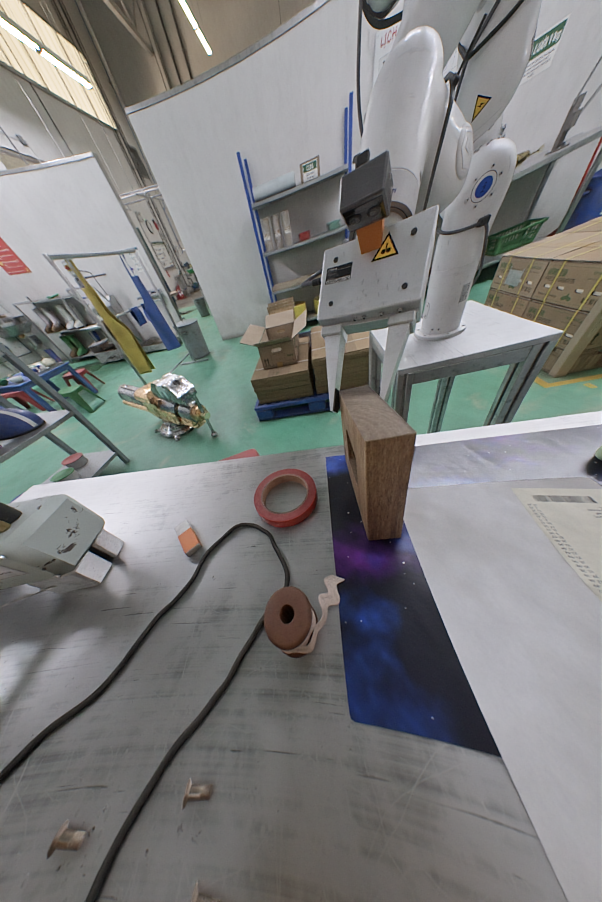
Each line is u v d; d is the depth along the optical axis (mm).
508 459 368
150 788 226
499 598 257
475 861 184
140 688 273
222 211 3472
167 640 295
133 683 277
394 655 241
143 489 509
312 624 252
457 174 343
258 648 268
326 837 196
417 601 265
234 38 9309
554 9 2785
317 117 3014
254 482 450
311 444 1787
